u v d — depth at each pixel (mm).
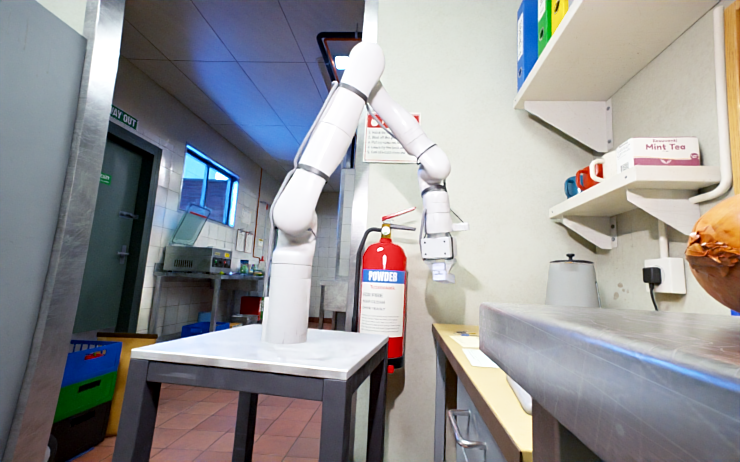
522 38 1164
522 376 174
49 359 1268
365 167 1261
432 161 859
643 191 787
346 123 794
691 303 789
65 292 1308
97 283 2899
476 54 1300
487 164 1238
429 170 863
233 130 4313
